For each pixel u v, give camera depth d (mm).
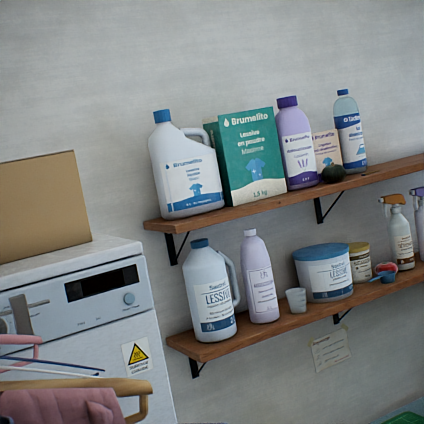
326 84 2076
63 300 1057
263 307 1769
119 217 1755
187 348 1699
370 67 2161
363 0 2141
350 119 1964
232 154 1737
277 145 1818
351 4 2118
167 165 1658
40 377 1046
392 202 2045
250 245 1760
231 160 1735
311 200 2057
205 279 1678
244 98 1933
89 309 1078
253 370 1966
